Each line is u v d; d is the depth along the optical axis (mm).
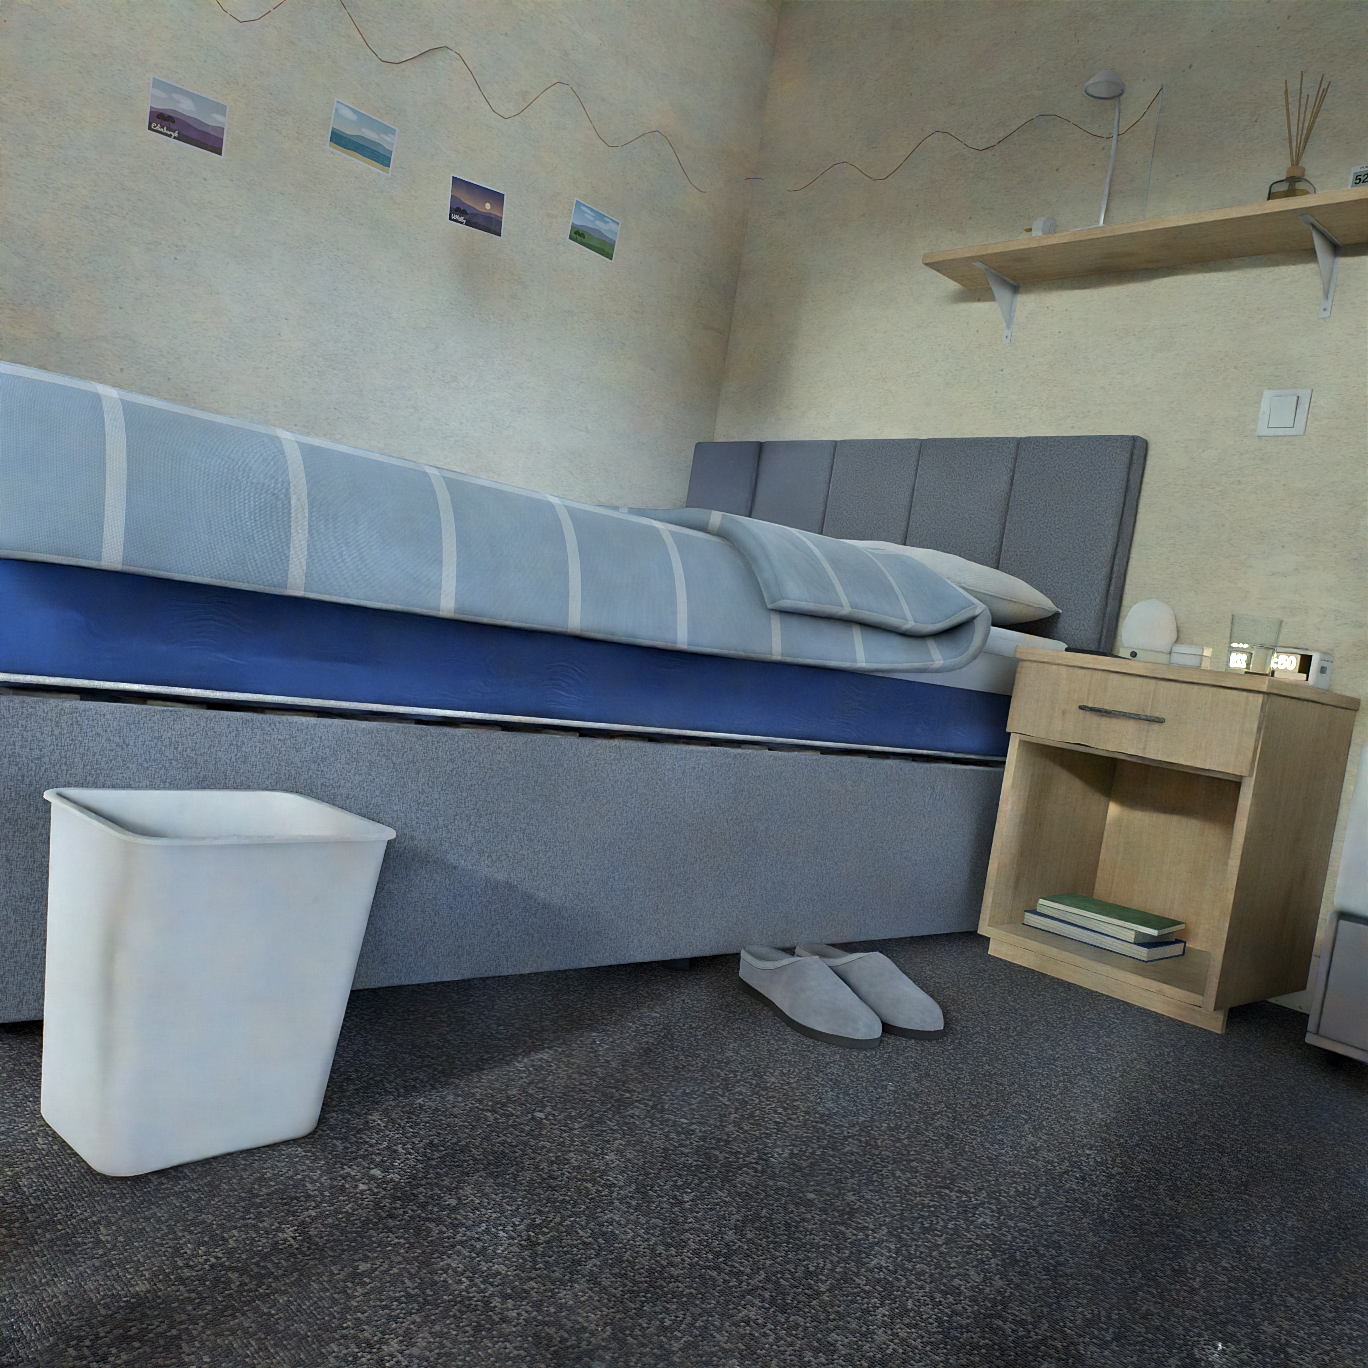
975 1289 955
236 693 1222
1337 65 2191
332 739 1277
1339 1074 1733
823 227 3073
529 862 1477
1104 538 2345
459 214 2692
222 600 1203
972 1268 989
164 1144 935
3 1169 906
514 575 1345
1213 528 2284
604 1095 1231
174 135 2270
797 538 1698
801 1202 1060
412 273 2636
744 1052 1428
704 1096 1270
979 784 2129
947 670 1874
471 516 1323
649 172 3032
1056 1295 966
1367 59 2154
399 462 1304
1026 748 2118
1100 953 2028
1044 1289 973
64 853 960
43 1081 987
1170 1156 1308
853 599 1700
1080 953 2003
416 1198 960
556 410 2941
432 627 1369
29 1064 1093
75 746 1105
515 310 2825
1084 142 2552
